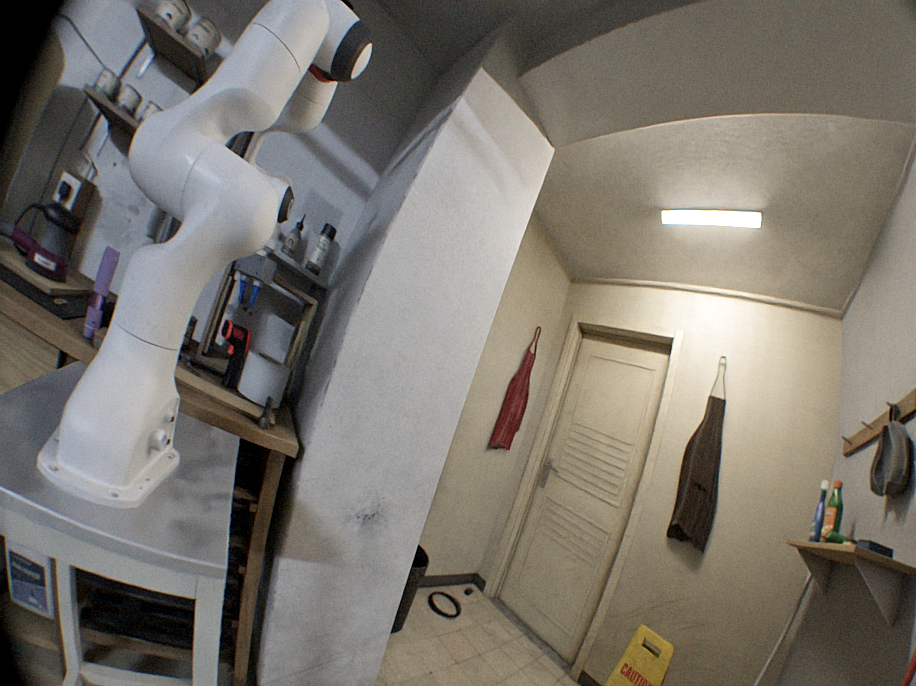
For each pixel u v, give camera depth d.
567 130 1.060
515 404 2.155
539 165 1.126
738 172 0.950
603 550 1.781
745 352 1.429
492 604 2.052
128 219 0.477
